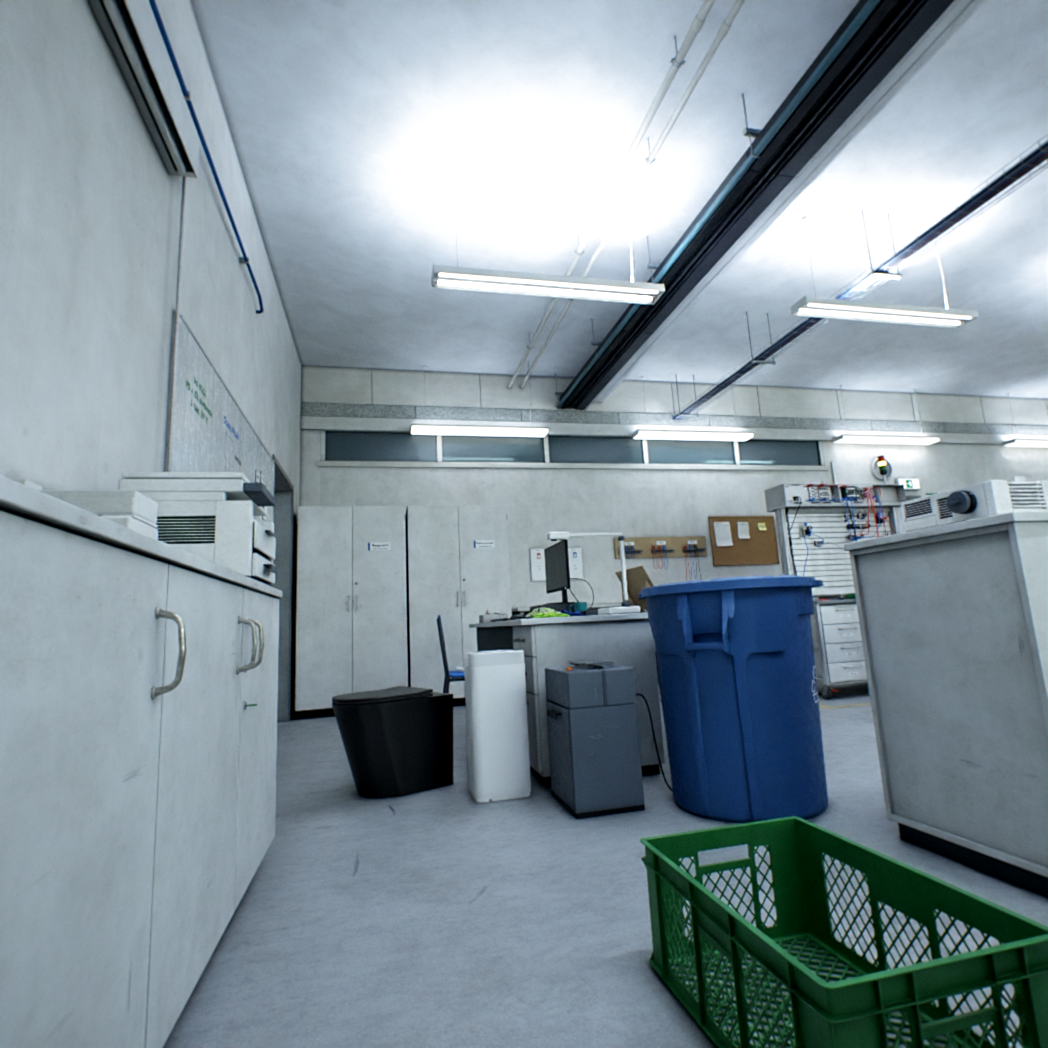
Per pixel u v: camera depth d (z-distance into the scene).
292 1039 1.133
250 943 1.500
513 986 1.264
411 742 2.820
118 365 1.980
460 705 5.861
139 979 0.922
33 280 1.497
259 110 3.380
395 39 3.016
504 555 6.174
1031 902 1.494
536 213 4.354
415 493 6.637
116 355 1.966
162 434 2.374
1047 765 1.499
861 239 4.865
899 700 1.929
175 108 2.235
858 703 4.724
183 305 2.645
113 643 0.847
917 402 8.451
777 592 2.251
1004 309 6.168
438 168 3.878
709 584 2.264
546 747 2.801
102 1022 0.800
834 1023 0.779
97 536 0.797
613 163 3.915
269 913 1.659
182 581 1.143
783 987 1.201
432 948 1.432
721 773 2.210
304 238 4.490
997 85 3.471
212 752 1.330
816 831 1.369
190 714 1.181
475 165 3.870
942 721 1.781
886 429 8.232
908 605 1.893
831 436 7.993
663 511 7.275
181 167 2.417
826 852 1.338
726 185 3.636
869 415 8.220
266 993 1.285
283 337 5.392
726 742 2.211
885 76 2.907
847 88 2.968
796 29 3.074
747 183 3.587
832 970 1.249
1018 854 1.570
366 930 1.535
